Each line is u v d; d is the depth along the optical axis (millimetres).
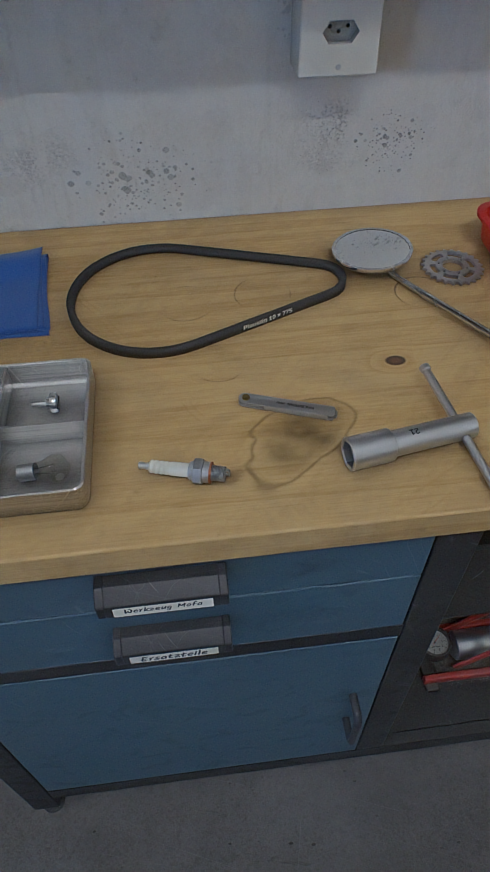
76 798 1186
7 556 512
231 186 825
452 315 697
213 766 1070
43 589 589
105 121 748
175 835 1146
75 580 584
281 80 738
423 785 1195
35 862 1121
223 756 1035
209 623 664
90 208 824
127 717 855
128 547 517
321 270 765
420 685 1172
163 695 813
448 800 1178
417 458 574
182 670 762
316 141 795
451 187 864
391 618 725
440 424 566
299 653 767
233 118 763
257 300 728
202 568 588
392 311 713
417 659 827
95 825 1157
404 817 1161
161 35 690
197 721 899
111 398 628
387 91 761
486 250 790
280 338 684
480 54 743
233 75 728
